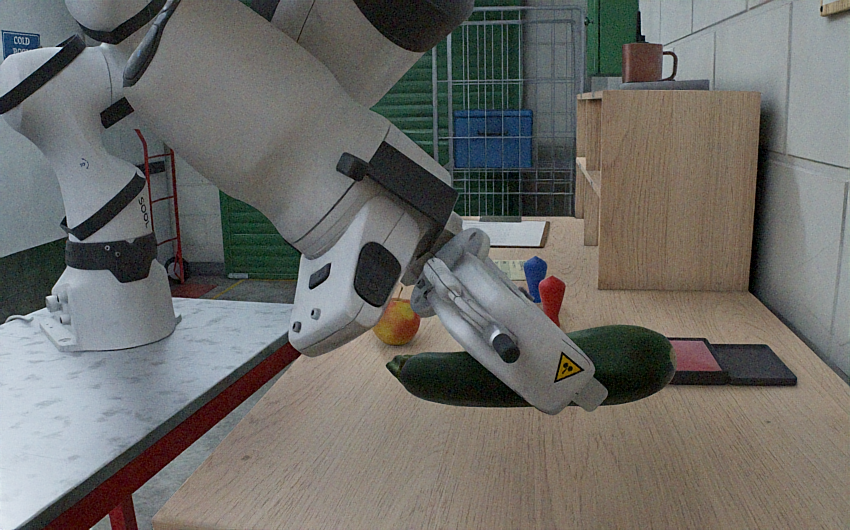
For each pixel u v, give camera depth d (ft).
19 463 1.979
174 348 2.998
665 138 3.409
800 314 2.995
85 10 2.542
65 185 2.876
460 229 1.511
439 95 15.493
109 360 2.852
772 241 3.389
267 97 1.132
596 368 1.432
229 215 16.695
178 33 1.093
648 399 2.277
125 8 2.573
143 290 3.051
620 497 1.707
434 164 1.310
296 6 1.306
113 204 2.902
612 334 1.453
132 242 2.988
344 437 2.062
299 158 1.174
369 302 1.148
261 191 1.206
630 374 1.407
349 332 1.154
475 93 15.391
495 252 4.561
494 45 15.124
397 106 15.678
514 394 1.525
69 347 2.952
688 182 3.441
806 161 2.960
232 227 16.750
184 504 1.696
